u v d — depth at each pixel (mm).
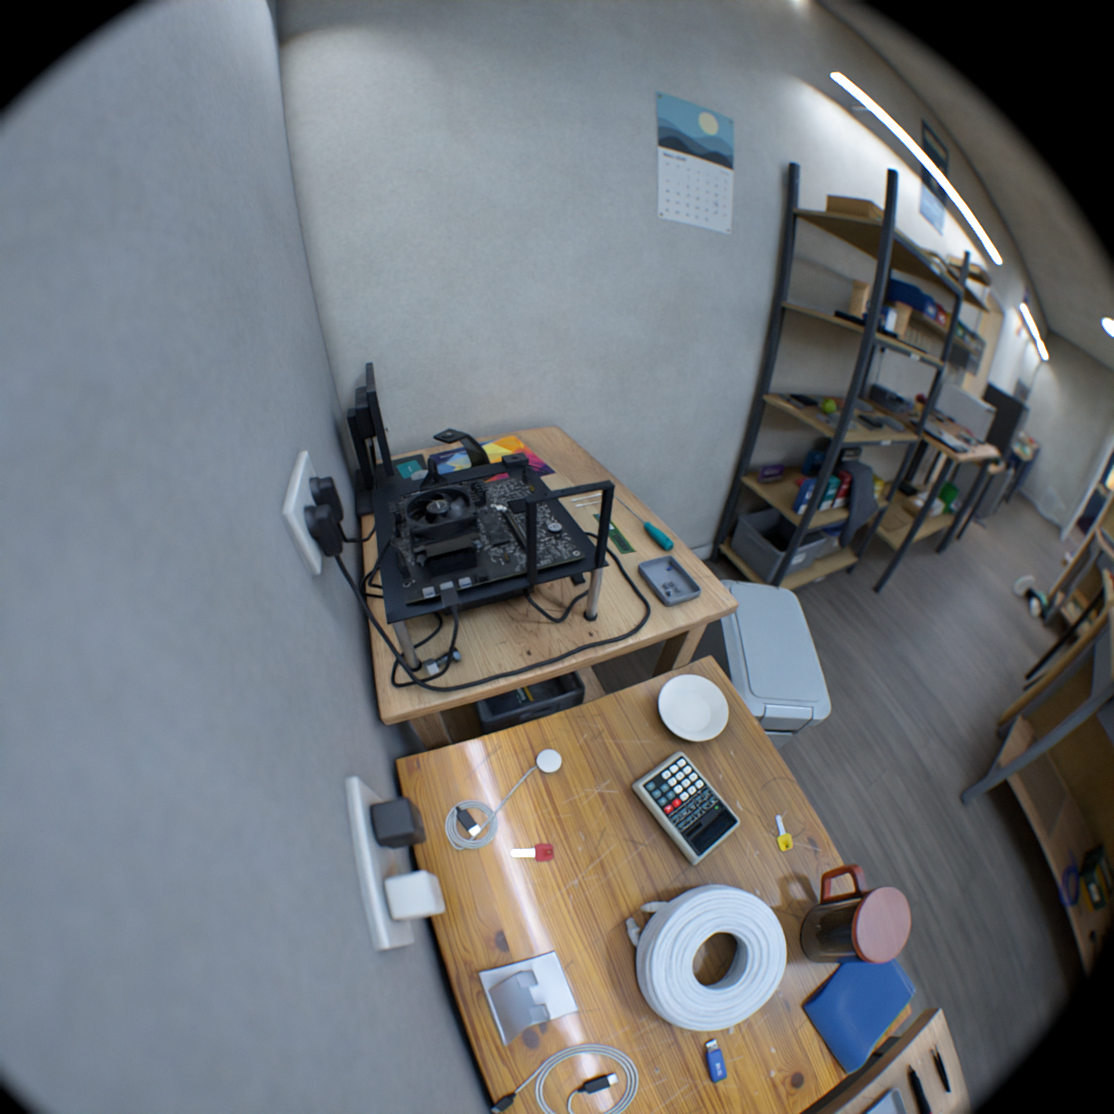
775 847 380
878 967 216
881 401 1274
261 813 170
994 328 1235
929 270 588
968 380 1877
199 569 178
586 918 361
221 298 222
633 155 605
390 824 310
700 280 910
